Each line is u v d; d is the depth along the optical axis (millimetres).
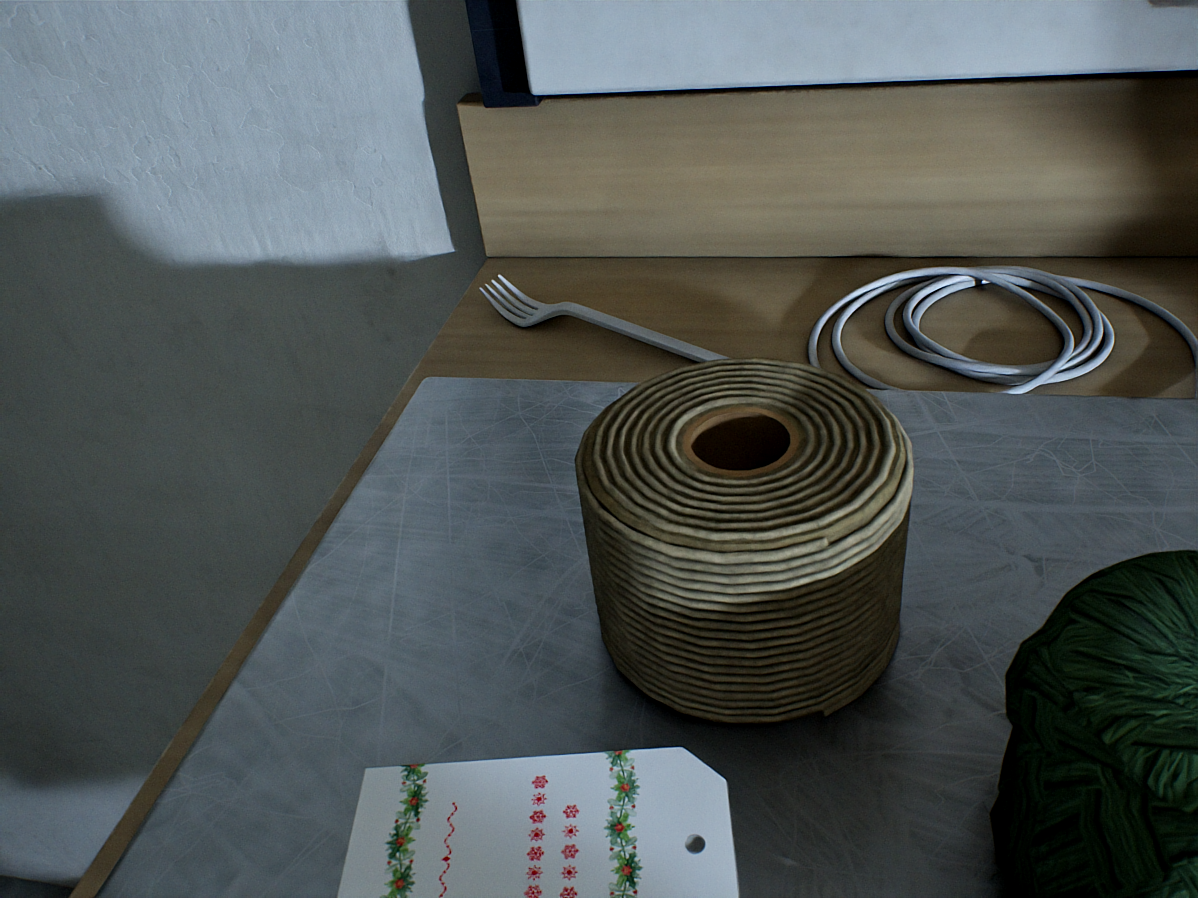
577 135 536
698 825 233
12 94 620
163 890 236
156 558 865
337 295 659
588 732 258
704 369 273
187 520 827
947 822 228
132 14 572
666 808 238
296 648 293
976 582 284
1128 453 321
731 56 469
